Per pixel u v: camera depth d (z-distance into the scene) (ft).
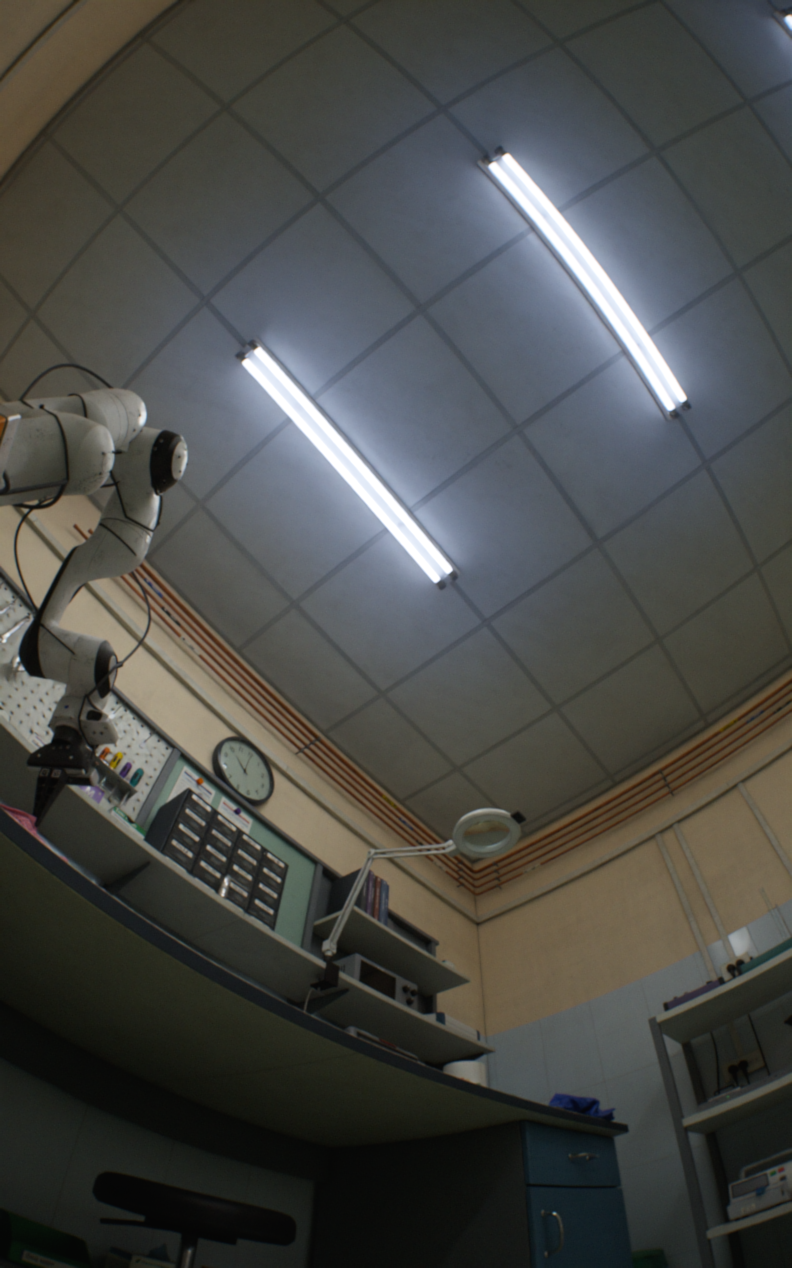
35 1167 2.028
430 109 5.074
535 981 7.353
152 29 4.317
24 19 2.847
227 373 6.641
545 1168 2.836
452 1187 2.884
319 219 5.771
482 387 6.666
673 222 5.542
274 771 7.426
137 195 5.519
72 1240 1.668
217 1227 1.392
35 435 1.826
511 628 8.121
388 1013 4.938
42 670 2.816
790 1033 4.257
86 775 2.863
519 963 7.820
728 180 5.162
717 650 8.202
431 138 5.262
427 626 8.142
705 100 4.645
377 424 6.920
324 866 6.727
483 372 6.591
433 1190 2.930
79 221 5.618
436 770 9.318
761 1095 3.219
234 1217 1.468
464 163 5.403
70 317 6.225
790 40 3.845
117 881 4.069
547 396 6.685
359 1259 2.553
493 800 9.604
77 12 3.276
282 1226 1.572
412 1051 5.447
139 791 5.181
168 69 4.672
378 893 6.397
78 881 1.926
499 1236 2.328
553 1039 6.329
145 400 6.780
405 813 9.284
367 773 9.370
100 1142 2.546
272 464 7.169
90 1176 2.263
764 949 5.345
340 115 5.126
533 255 5.902
